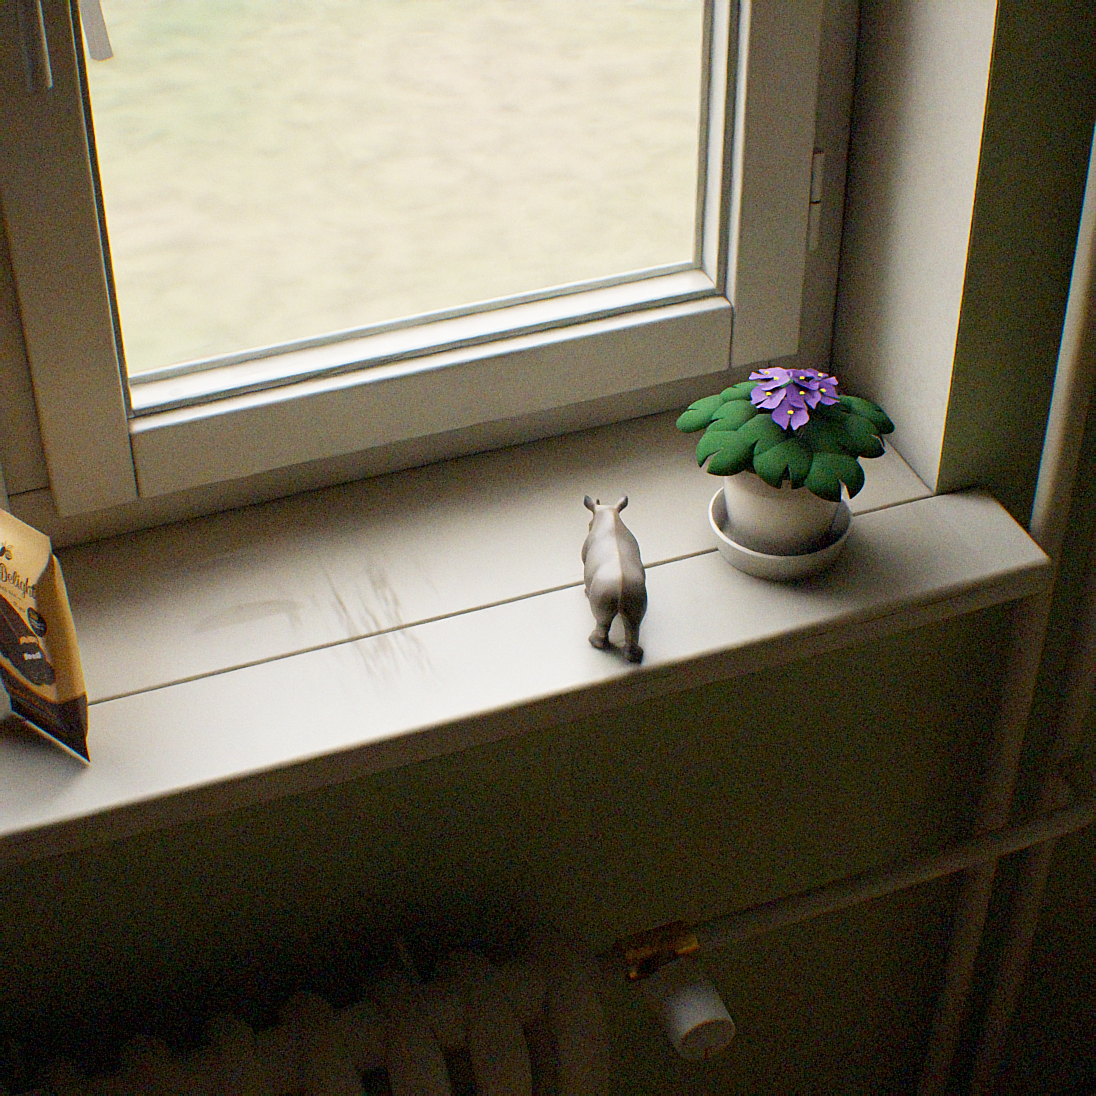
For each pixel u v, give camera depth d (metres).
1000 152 1.289
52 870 1.353
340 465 1.453
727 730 1.519
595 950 1.619
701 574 1.381
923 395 1.437
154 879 1.393
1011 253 1.344
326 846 1.435
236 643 1.326
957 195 1.325
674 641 1.326
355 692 1.288
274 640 1.329
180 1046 1.506
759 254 1.449
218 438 1.372
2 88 1.167
